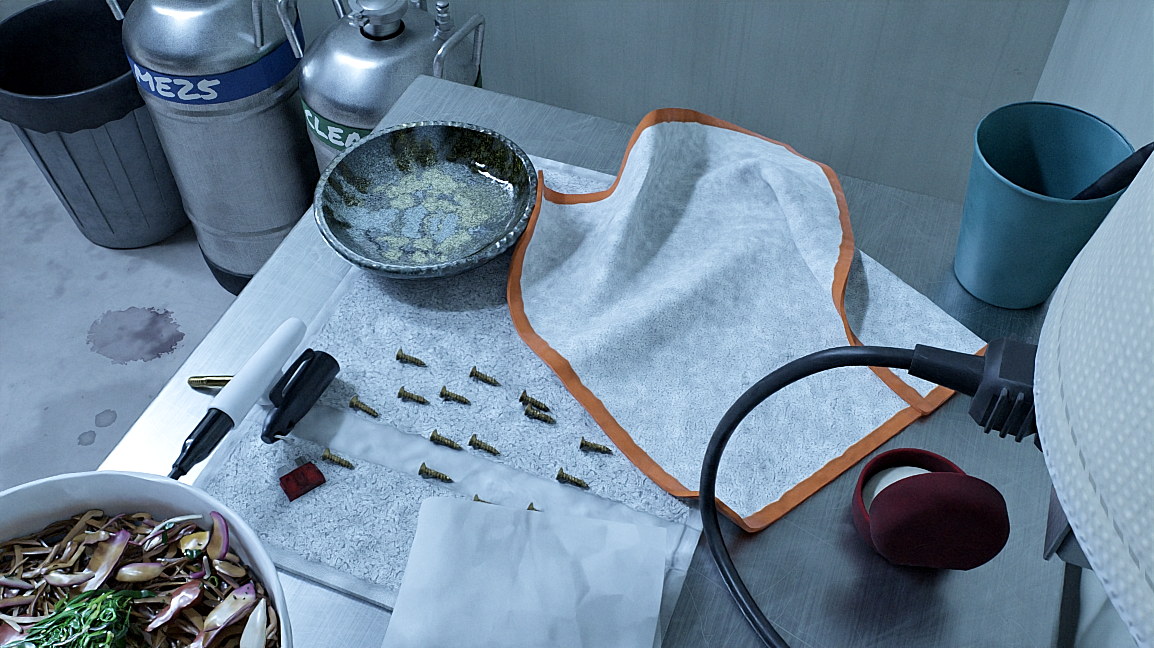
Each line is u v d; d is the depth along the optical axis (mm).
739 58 1497
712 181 643
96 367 1750
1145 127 645
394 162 647
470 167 647
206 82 1493
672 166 661
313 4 1725
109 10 1844
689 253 608
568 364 543
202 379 553
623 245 591
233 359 571
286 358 522
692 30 1493
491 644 441
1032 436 534
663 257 609
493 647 441
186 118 1540
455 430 534
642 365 553
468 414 540
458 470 518
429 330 577
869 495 499
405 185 638
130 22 1512
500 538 461
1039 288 574
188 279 1880
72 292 1862
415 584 453
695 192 645
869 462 500
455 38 1354
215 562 414
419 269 567
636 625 455
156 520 439
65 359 1762
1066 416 201
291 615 474
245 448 527
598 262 589
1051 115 567
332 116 1411
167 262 1908
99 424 1674
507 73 1675
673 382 549
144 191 1842
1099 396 189
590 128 697
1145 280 178
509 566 455
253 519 501
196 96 1509
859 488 491
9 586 411
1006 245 553
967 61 1372
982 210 553
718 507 488
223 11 1482
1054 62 1243
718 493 506
